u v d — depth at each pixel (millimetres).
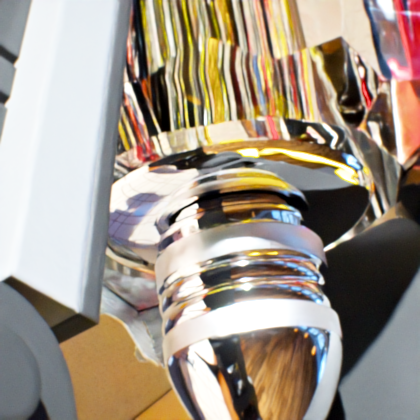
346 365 98
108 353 339
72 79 60
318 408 85
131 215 91
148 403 352
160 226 92
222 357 83
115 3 69
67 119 58
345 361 98
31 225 51
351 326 100
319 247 92
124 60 66
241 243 87
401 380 92
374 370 95
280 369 82
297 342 83
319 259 91
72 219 54
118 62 66
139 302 313
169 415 347
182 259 89
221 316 84
